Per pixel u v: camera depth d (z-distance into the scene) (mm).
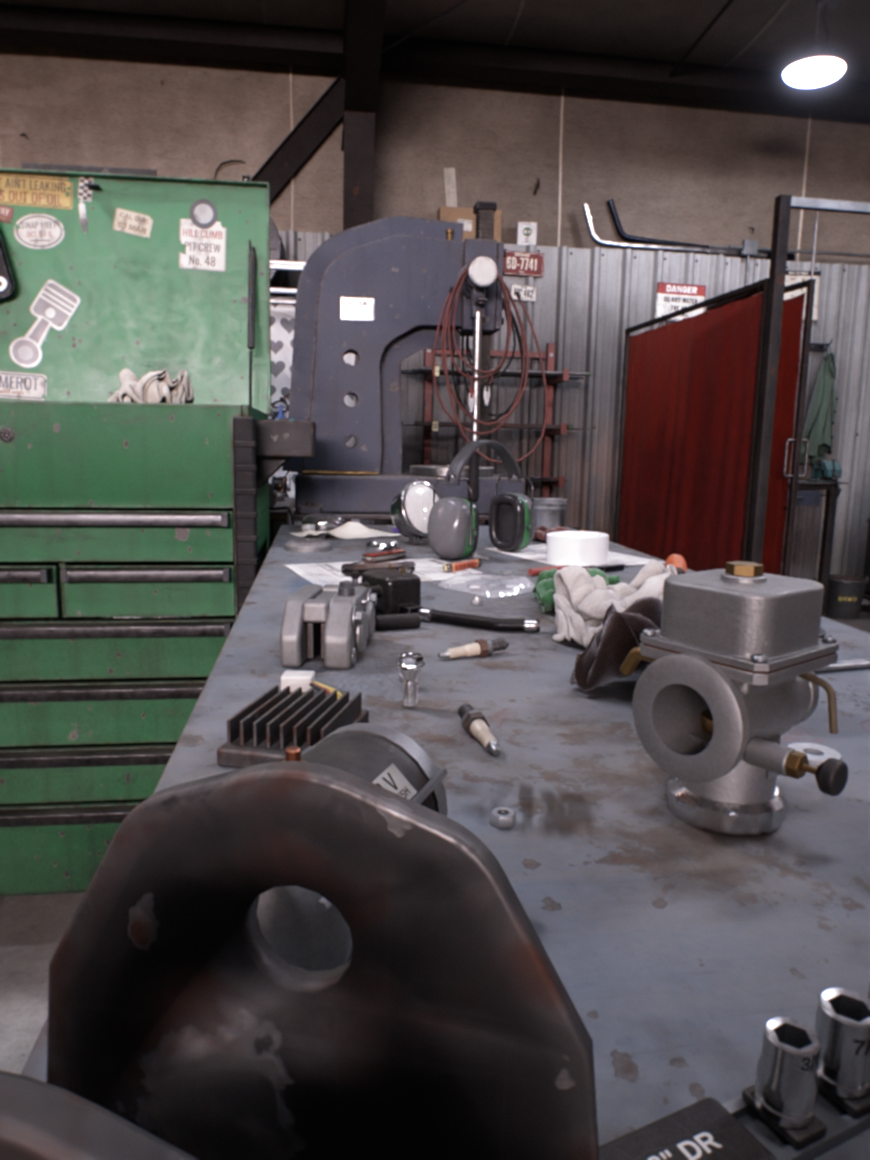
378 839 142
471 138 5394
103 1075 164
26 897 1917
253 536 1550
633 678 726
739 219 5742
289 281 5201
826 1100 255
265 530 1930
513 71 5067
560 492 5752
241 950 152
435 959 144
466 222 5360
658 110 5541
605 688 694
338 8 4772
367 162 4710
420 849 141
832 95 5531
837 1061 246
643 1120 248
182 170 5180
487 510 2180
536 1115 145
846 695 686
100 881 157
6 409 1457
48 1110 71
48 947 1731
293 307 4062
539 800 473
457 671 737
